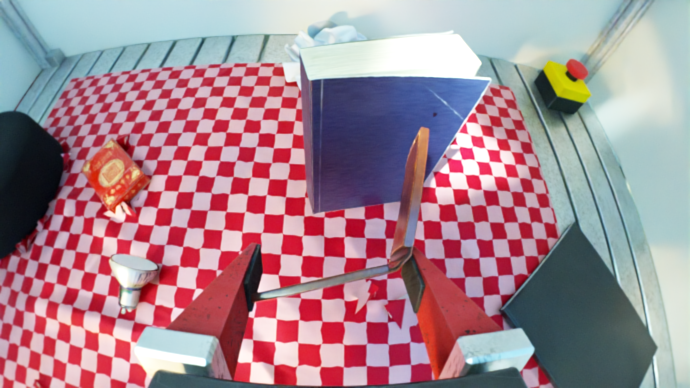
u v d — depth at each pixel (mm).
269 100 371
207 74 391
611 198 341
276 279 272
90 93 372
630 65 331
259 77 391
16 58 338
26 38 335
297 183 319
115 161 297
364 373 237
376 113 177
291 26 429
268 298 128
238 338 110
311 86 148
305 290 129
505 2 358
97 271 256
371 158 225
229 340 98
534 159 358
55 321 223
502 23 393
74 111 355
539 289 266
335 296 268
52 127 340
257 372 231
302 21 421
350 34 352
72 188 295
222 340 91
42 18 334
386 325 258
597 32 363
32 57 374
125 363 219
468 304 109
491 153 356
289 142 342
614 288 268
